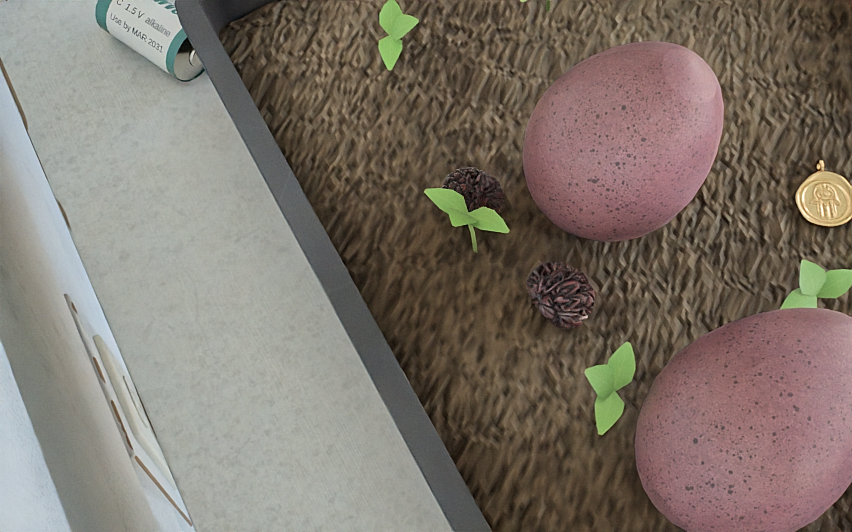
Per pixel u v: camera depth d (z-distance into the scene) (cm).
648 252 35.8
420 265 35.4
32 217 66.0
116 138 43.1
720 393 27.2
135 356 38.5
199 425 37.3
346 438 37.1
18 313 42.3
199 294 39.7
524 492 31.9
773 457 26.5
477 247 35.8
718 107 30.3
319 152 37.7
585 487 31.9
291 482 36.4
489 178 35.2
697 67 29.9
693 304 34.9
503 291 35.0
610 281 35.2
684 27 40.4
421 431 30.8
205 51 37.4
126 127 43.3
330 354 38.6
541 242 35.8
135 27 43.0
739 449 26.7
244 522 35.7
